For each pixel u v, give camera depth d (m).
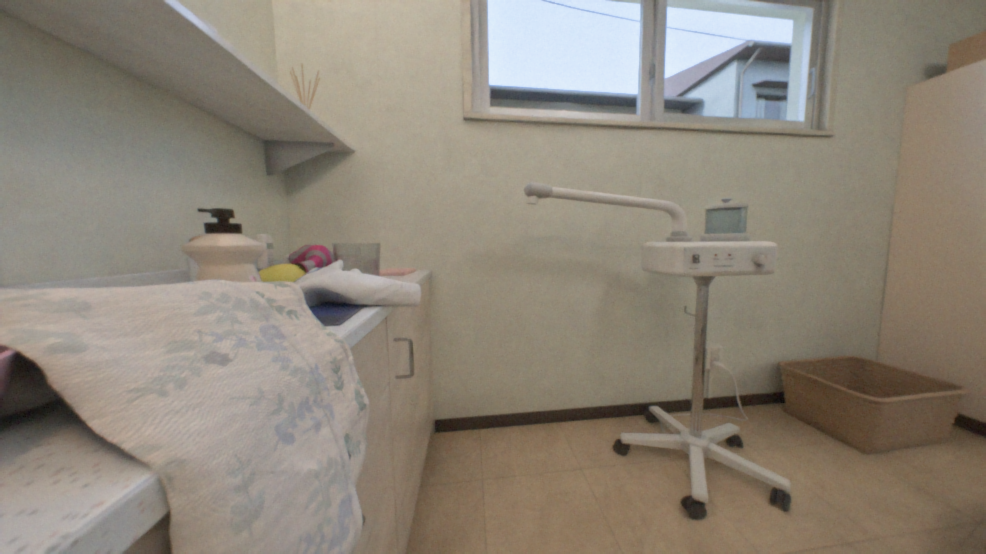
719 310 1.220
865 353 1.337
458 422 1.110
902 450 0.999
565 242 1.109
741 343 1.248
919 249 1.210
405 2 0.966
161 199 0.575
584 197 0.809
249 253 0.331
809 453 0.987
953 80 1.116
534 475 0.900
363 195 1.002
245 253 0.327
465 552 0.678
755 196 1.194
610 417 1.191
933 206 1.171
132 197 0.525
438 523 0.748
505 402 1.136
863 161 1.244
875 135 1.240
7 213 0.383
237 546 0.141
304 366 0.229
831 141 1.216
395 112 0.992
